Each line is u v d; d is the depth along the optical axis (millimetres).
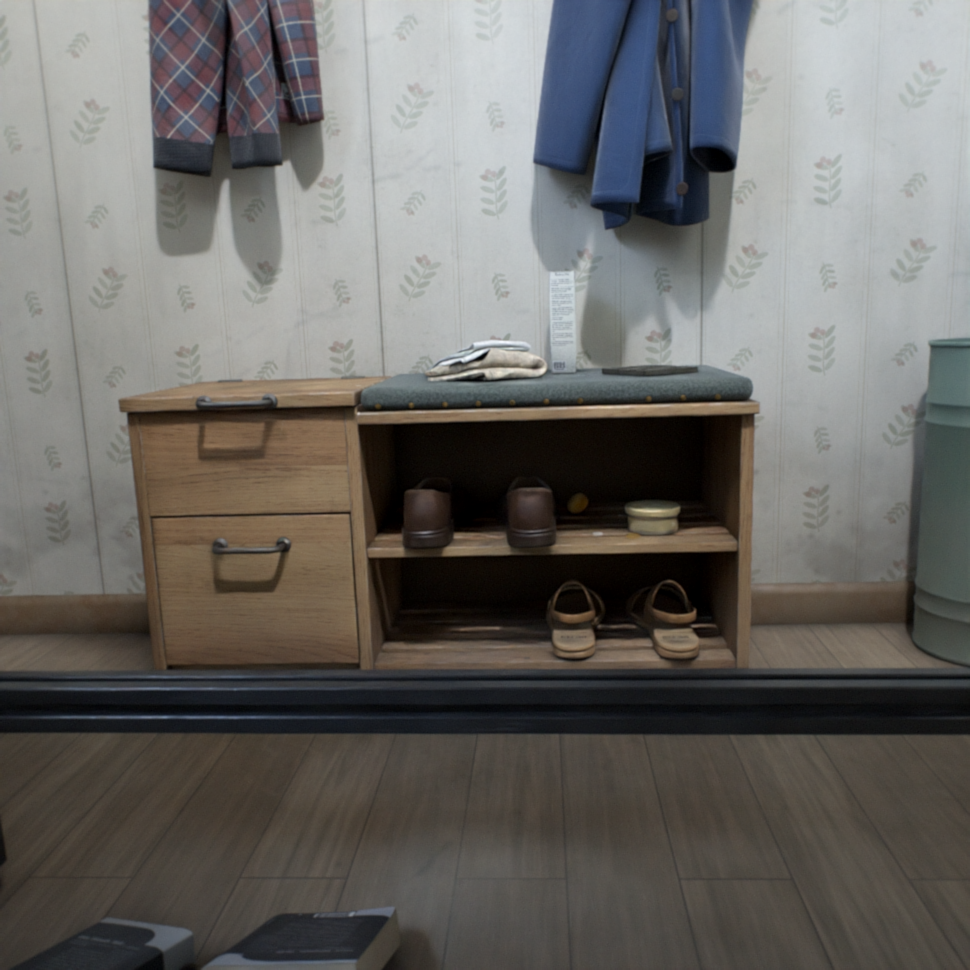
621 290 1486
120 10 1445
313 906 853
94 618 1631
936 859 892
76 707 832
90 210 1507
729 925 807
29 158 1496
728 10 1267
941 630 1380
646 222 1464
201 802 1045
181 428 1245
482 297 1500
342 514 1257
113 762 1149
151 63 1382
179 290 1524
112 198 1501
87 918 846
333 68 1444
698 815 984
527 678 813
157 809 1033
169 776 1108
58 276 1531
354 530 1260
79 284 1531
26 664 1497
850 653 1425
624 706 793
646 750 1133
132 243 1514
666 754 1121
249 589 1284
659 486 1522
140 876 908
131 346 1547
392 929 764
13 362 1563
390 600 1455
